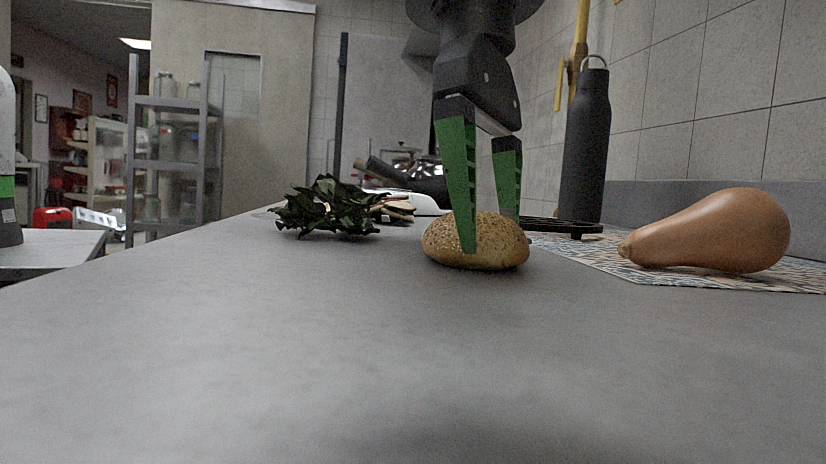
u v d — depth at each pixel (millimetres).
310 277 265
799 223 590
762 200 375
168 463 90
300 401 119
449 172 307
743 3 724
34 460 88
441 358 156
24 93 8059
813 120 601
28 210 4328
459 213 309
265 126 3820
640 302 265
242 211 3864
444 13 355
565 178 865
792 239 598
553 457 102
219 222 503
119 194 6483
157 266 264
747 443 115
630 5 1032
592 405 129
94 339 150
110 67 10538
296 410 114
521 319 211
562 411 124
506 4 348
